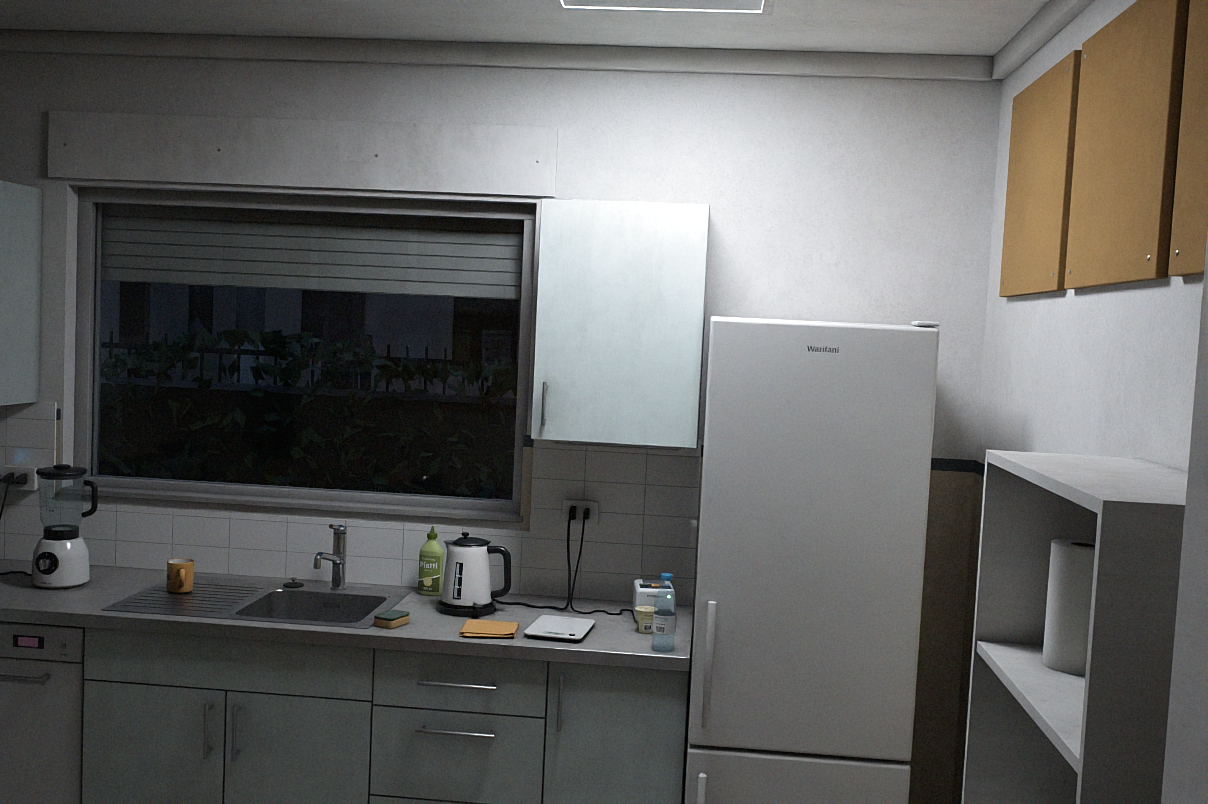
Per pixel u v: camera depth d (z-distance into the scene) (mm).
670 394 3445
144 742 3381
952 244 3680
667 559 3814
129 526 3970
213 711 3357
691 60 3677
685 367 3436
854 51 3625
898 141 3675
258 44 3795
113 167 3886
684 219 3409
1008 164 3393
